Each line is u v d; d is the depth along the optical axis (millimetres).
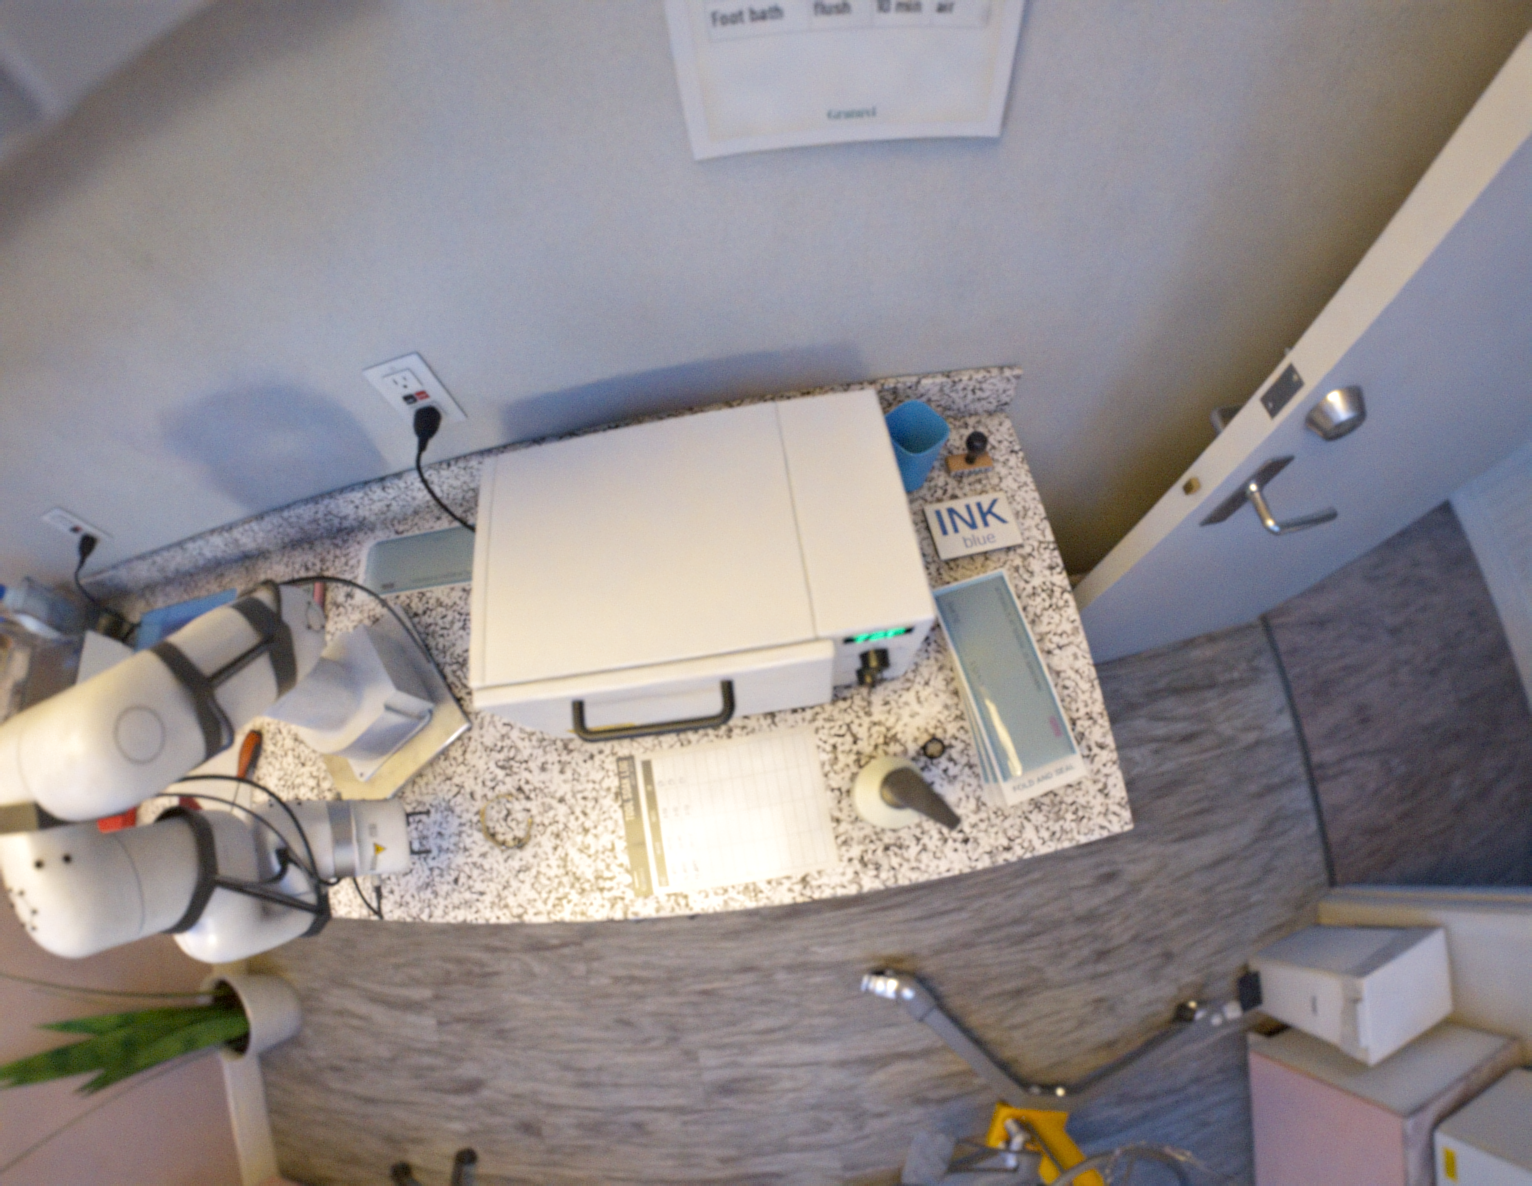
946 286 550
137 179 253
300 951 1311
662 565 469
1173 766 1375
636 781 602
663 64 319
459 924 1347
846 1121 1122
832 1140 1104
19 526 523
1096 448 877
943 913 1303
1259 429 456
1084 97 355
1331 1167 638
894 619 440
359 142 310
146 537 654
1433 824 1186
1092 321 608
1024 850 548
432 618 687
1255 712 1400
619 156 381
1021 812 563
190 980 1065
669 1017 1247
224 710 293
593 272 480
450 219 395
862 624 441
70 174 220
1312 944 1031
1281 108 334
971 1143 895
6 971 580
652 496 493
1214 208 450
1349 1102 650
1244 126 359
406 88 287
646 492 495
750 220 457
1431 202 216
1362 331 312
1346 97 306
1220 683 1441
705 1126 1133
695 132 361
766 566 463
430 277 441
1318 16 248
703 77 322
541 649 450
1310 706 1384
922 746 596
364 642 588
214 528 686
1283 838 1262
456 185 369
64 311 310
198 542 680
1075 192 445
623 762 610
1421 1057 633
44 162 202
